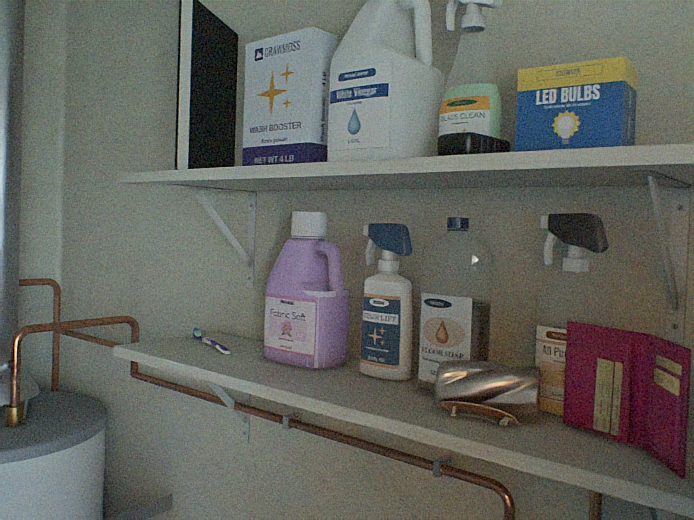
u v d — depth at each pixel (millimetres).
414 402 862
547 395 827
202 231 1413
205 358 1098
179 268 1466
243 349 1187
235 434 1341
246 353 1151
